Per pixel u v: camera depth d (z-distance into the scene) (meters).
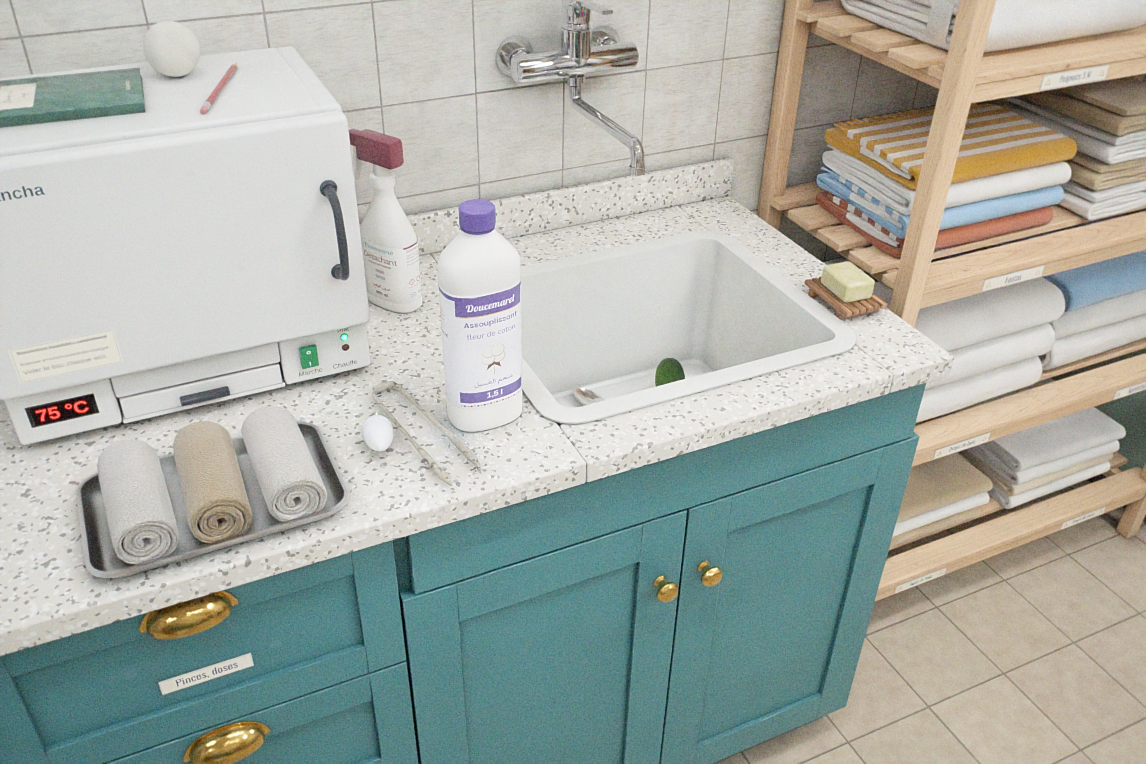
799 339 1.537
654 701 1.601
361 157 1.392
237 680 1.200
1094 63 1.493
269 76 1.237
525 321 1.625
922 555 2.122
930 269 1.650
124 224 1.095
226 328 1.212
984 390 1.915
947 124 1.432
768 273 1.598
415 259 1.456
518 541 1.268
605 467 1.232
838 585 1.668
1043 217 1.765
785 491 1.453
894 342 1.446
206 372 1.254
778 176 1.852
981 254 1.696
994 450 2.238
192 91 1.189
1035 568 2.334
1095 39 1.593
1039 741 1.949
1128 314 2.048
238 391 1.289
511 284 1.162
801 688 1.801
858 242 1.736
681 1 1.618
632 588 1.433
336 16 1.402
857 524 1.594
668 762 1.723
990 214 1.688
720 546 1.456
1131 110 1.692
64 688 1.096
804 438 1.405
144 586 1.039
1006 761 1.912
